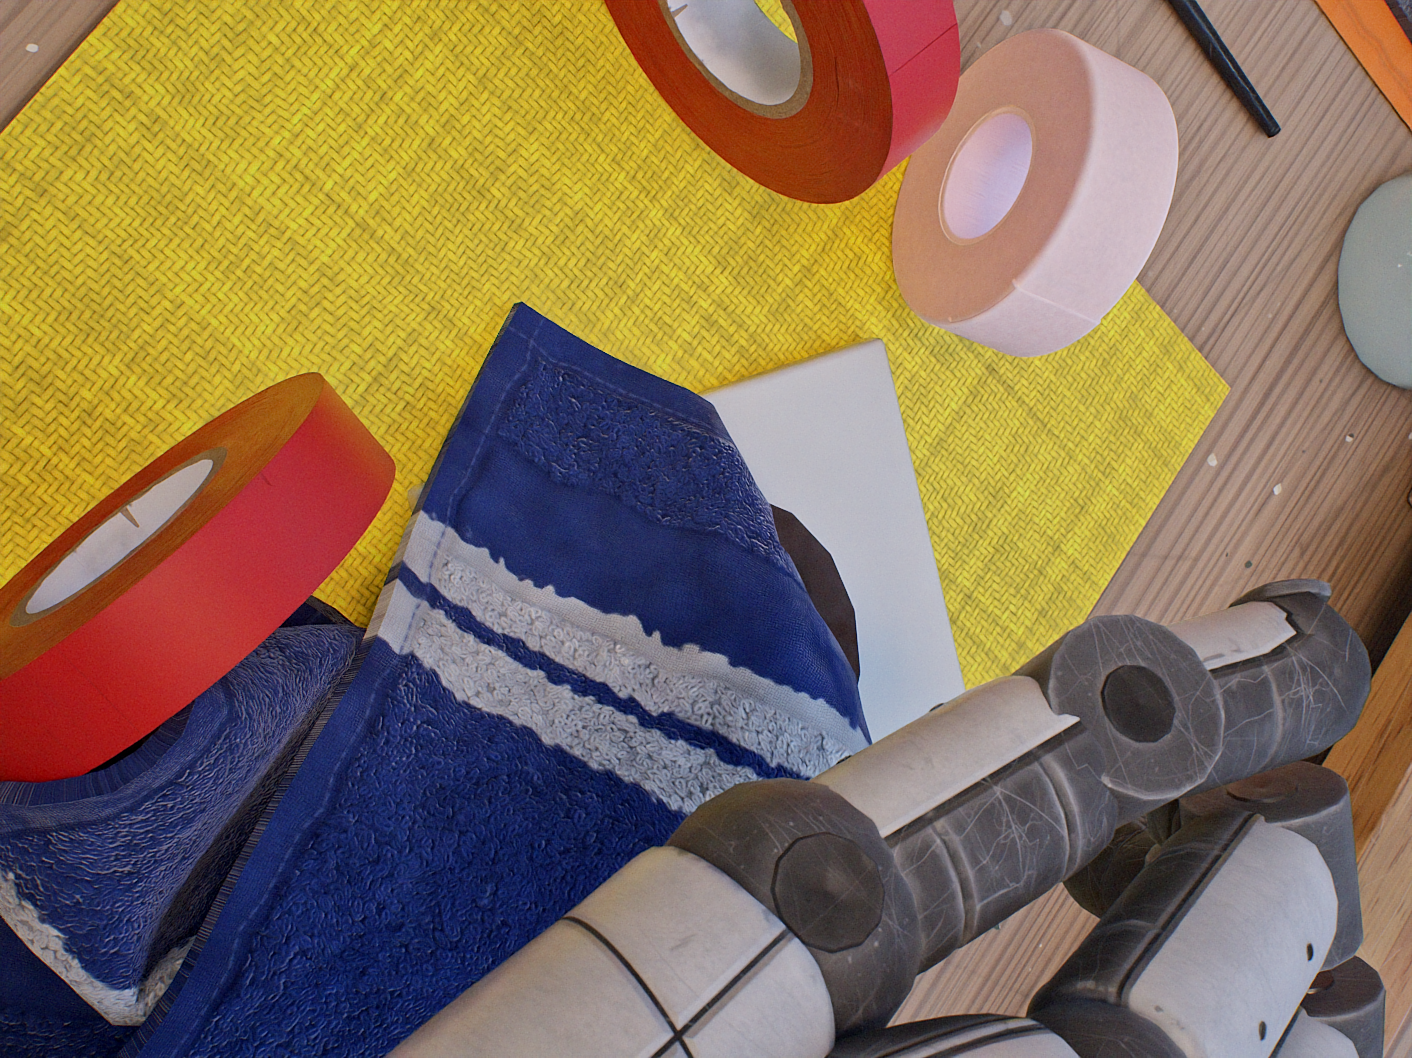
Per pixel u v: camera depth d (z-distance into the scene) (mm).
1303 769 237
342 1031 304
